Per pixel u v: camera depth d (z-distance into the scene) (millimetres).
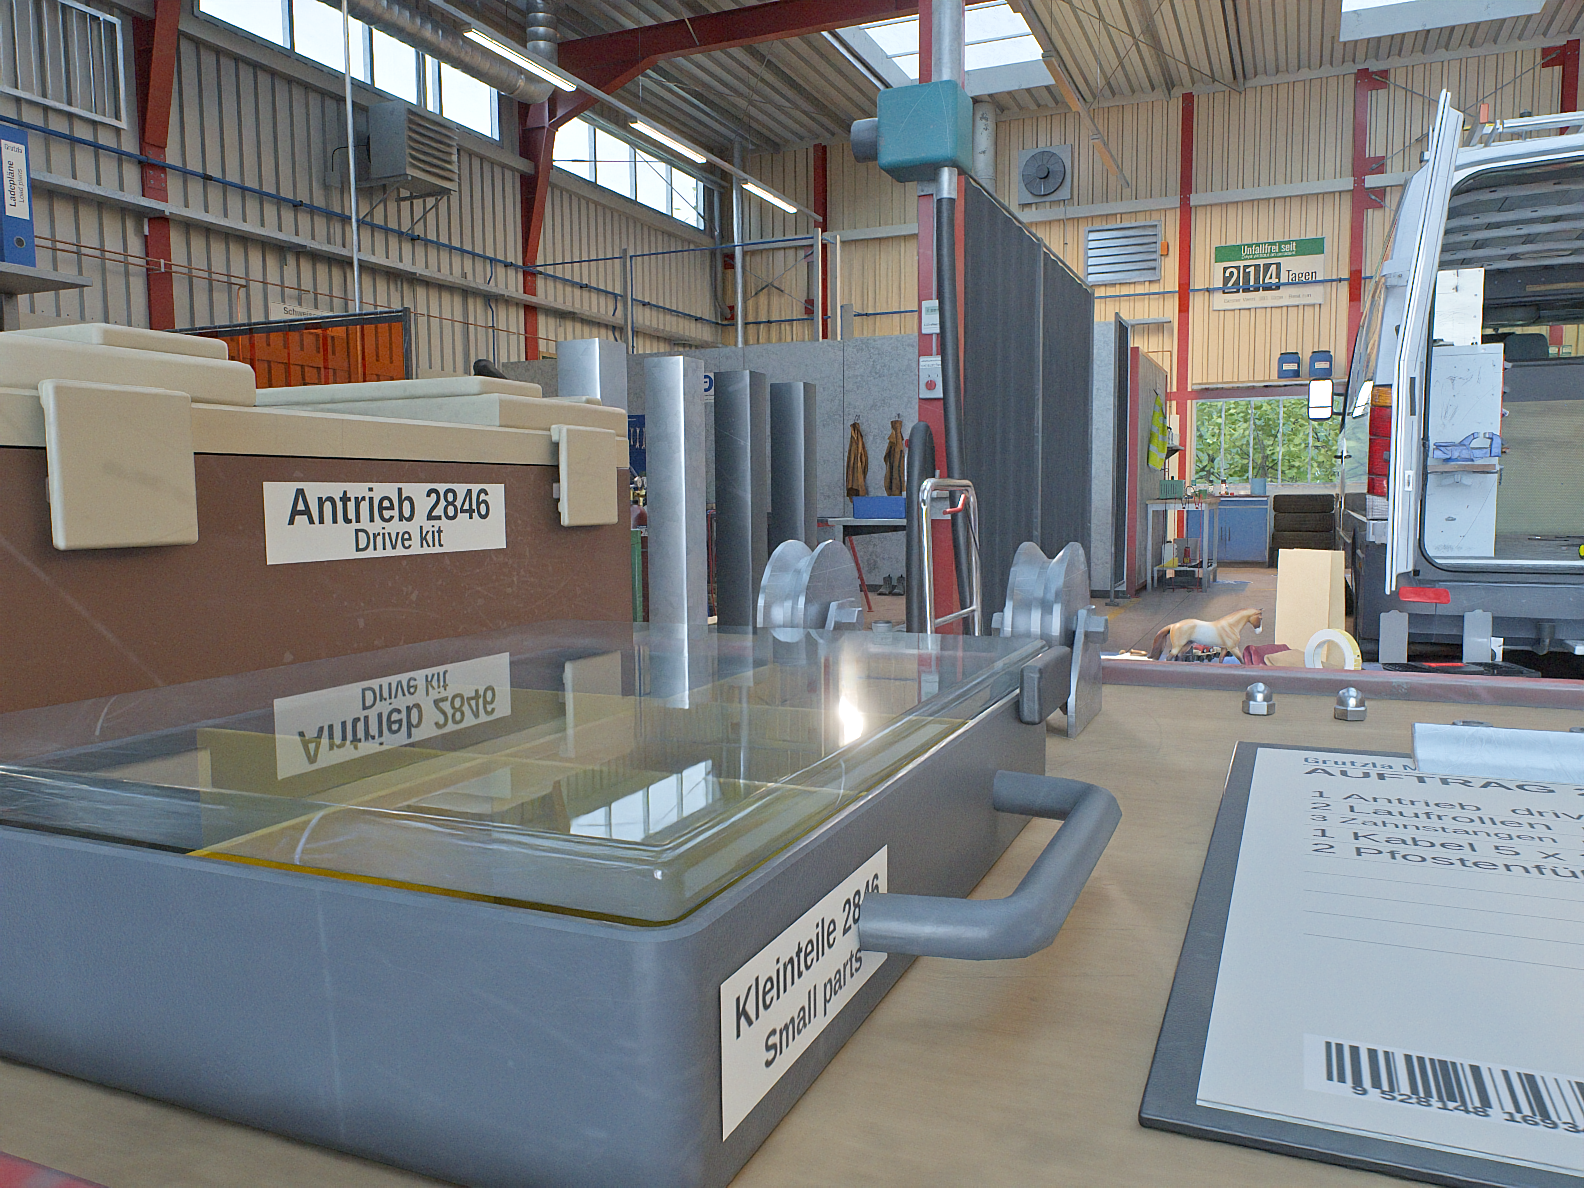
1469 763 428
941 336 4861
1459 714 557
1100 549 10771
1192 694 618
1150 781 433
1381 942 266
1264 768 434
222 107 9766
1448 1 13133
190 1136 197
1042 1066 218
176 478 380
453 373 12494
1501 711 563
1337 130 14570
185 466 383
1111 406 10623
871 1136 195
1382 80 14272
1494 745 435
